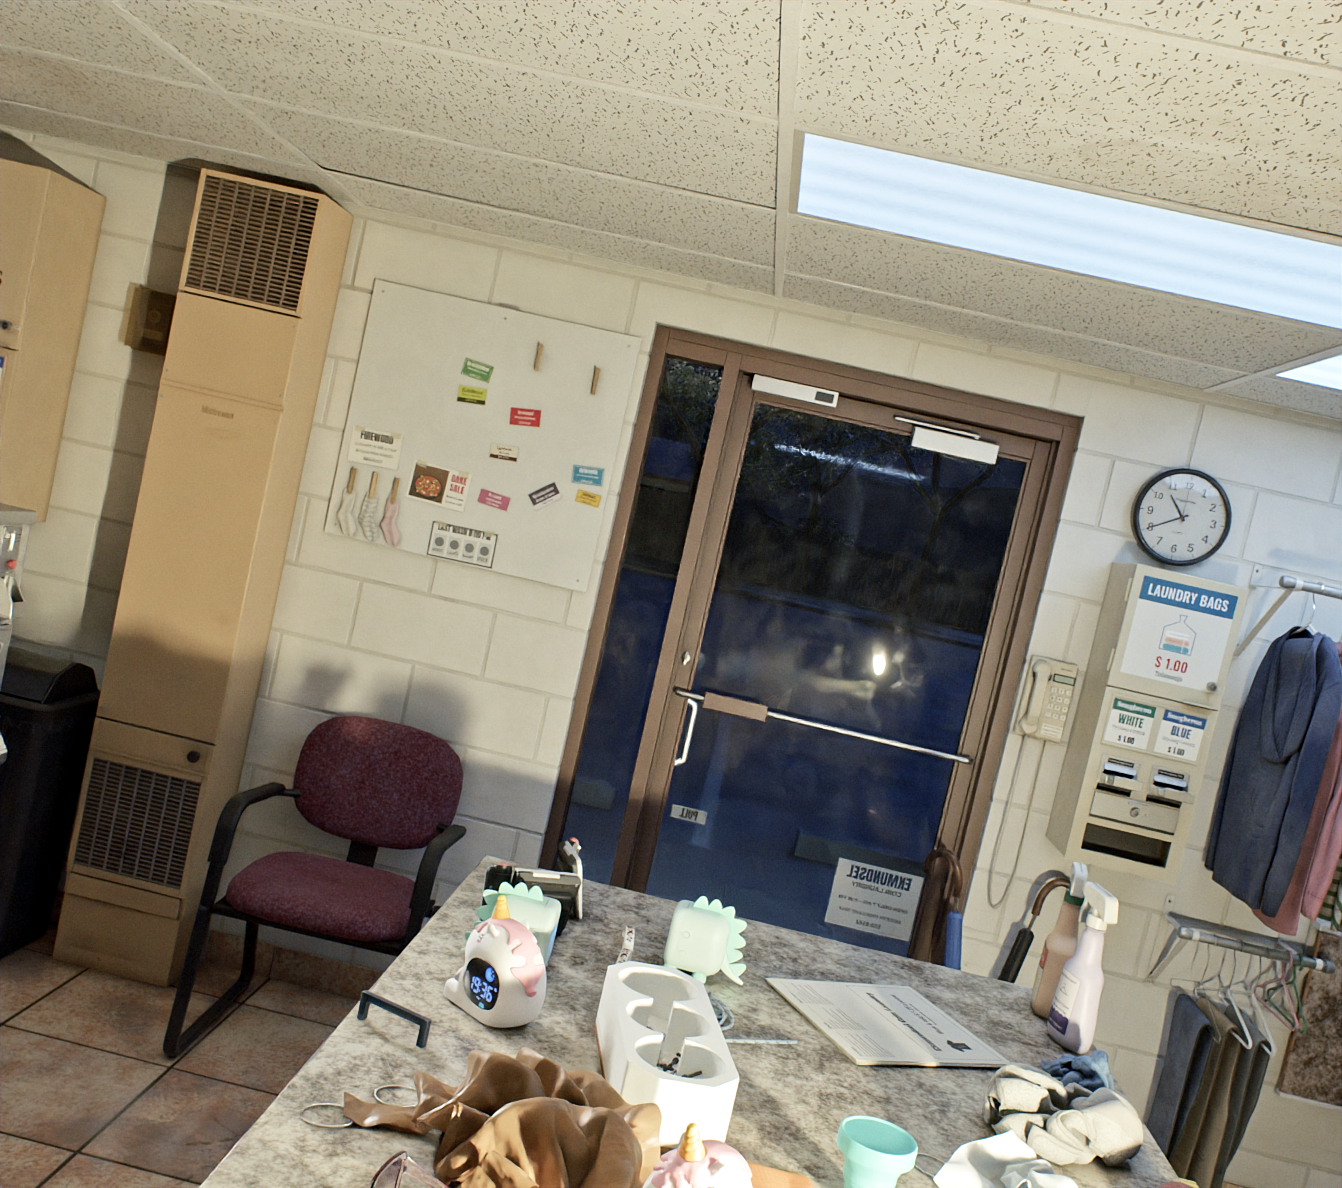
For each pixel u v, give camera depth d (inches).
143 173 150.69
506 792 151.84
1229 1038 136.73
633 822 152.90
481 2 74.49
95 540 153.48
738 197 106.68
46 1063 124.42
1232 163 72.29
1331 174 70.57
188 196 150.50
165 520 142.52
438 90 94.39
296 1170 51.52
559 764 151.99
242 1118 122.65
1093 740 137.46
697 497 150.40
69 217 144.43
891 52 68.08
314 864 141.72
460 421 149.33
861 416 151.46
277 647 152.78
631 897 96.62
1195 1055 136.92
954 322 138.16
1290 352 116.43
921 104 74.62
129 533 153.04
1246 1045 130.93
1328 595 132.96
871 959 94.90
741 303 147.13
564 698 150.96
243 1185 49.72
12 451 143.66
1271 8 54.13
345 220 146.85
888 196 95.82
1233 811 139.52
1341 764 126.22
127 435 152.43
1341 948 143.35
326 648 152.27
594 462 148.61
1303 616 145.11
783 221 109.84
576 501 148.89
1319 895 125.72
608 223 127.83
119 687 143.85
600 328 148.31
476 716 151.58
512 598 150.59
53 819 146.81
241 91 108.67
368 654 152.01
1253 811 134.63
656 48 75.61
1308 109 63.08
